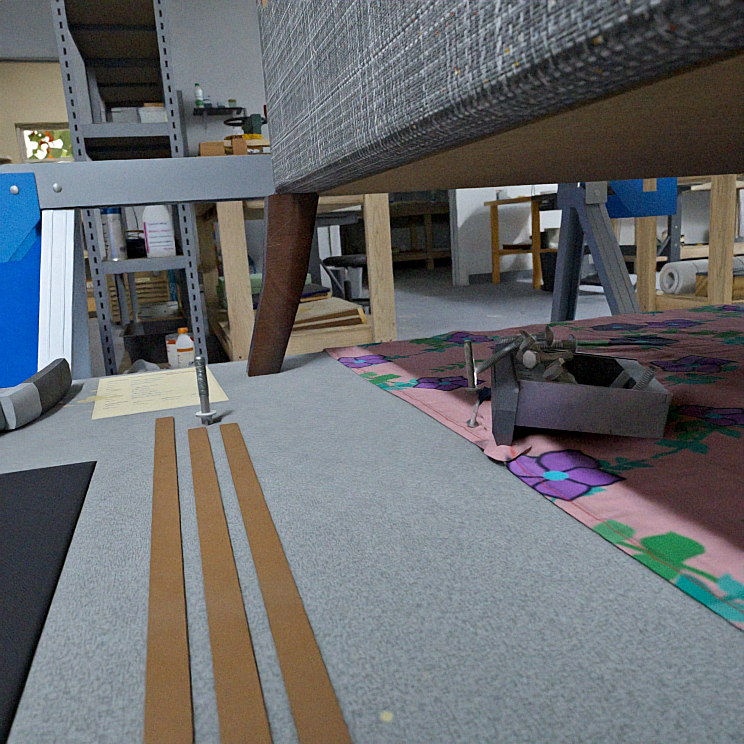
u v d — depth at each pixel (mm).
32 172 973
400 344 787
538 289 5736
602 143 360
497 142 322
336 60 414
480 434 434
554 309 1421
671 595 242
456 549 287
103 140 2517
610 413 399
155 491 374
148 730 190
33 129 8394
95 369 3388
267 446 445
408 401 529
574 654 213
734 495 318
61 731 194
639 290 3141
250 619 245
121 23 2593
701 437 395
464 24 245
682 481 338
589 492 332
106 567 292
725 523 290
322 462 407
